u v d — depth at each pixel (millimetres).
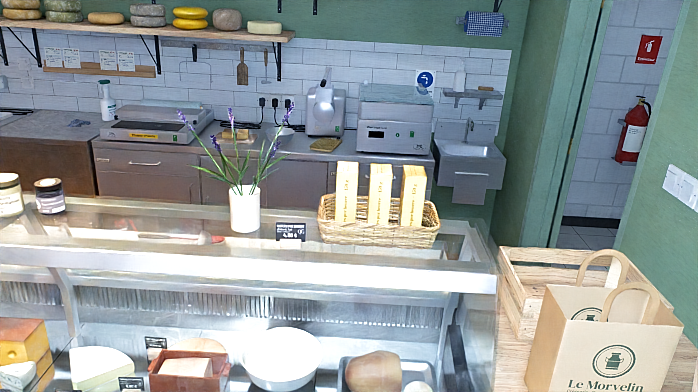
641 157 1841
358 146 2982
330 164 2975
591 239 4172
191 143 3014
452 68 3330
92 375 1506
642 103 3865
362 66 3342
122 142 2965
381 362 1528
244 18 3256
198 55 3347
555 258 1691
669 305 1419
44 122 3247
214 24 3045
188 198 3084
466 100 3406
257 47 3310
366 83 3207
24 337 1537
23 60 3371
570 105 2734
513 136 3333
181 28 3039
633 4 3713
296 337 1656
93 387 1516
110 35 3315
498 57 3295
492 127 3455
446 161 3194
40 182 1308
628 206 1908
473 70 3331
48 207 1304
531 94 3038
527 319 1440
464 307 1628
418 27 3246
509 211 3323
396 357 1562
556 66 2681
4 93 3481
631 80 3917
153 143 2978
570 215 4359
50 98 3485
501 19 3077
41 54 3374
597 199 4296
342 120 3190
